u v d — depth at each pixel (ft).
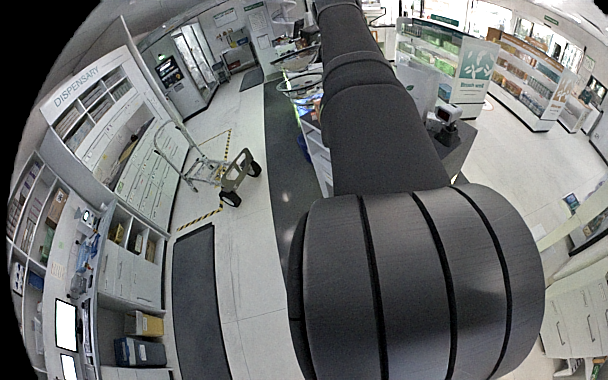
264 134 8.194
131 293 3.658
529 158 6.456
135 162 4.515
